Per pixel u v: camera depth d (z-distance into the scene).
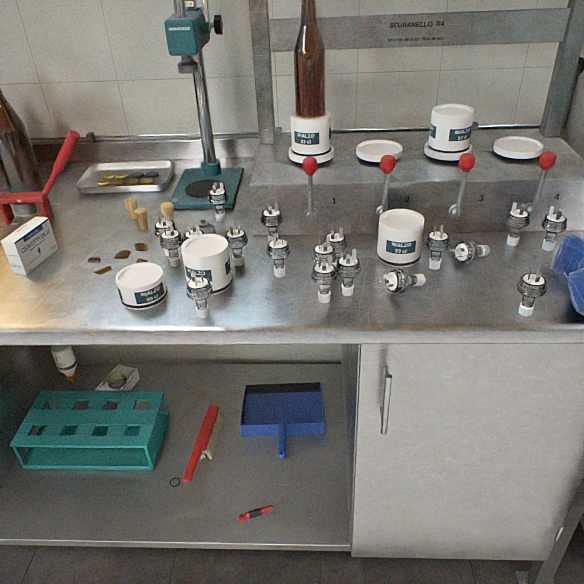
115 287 0.998
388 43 1.114
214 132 1.465
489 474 1.116
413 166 1.107
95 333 0.908
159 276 0.938
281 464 1.547
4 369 1.543
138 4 1.294
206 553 1.535
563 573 1.450
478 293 0.937
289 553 1.525
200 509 1.443
